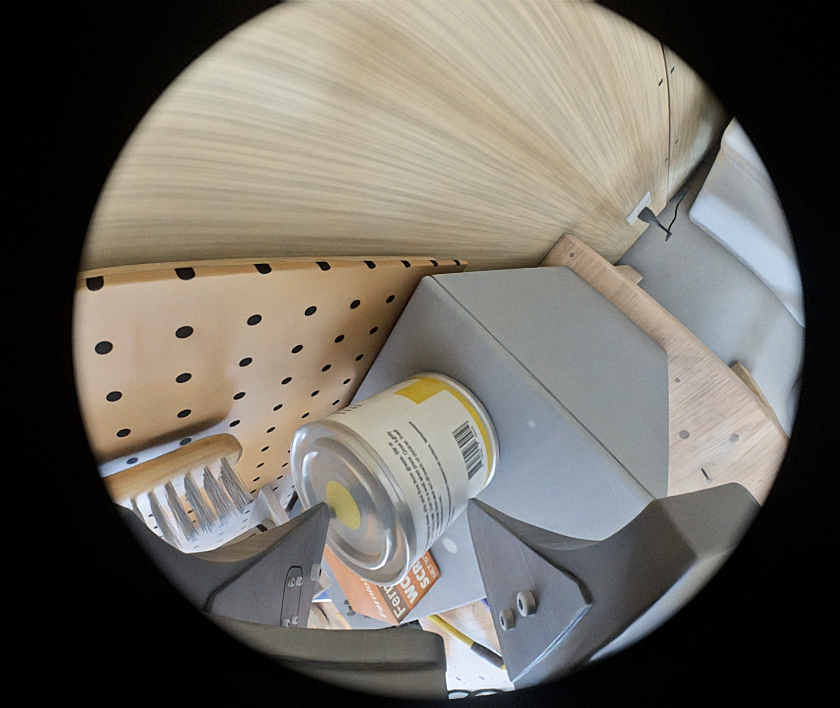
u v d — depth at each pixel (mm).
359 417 126
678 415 357
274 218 122
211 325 107
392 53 103
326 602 1153
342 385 221
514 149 198
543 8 124
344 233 154
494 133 174
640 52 203
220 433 142
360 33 91
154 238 93
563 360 179
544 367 161
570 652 56
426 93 125
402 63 108
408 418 131
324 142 113
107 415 96
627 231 786
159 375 104
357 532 124
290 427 211
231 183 100
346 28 87
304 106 98
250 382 146
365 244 170
